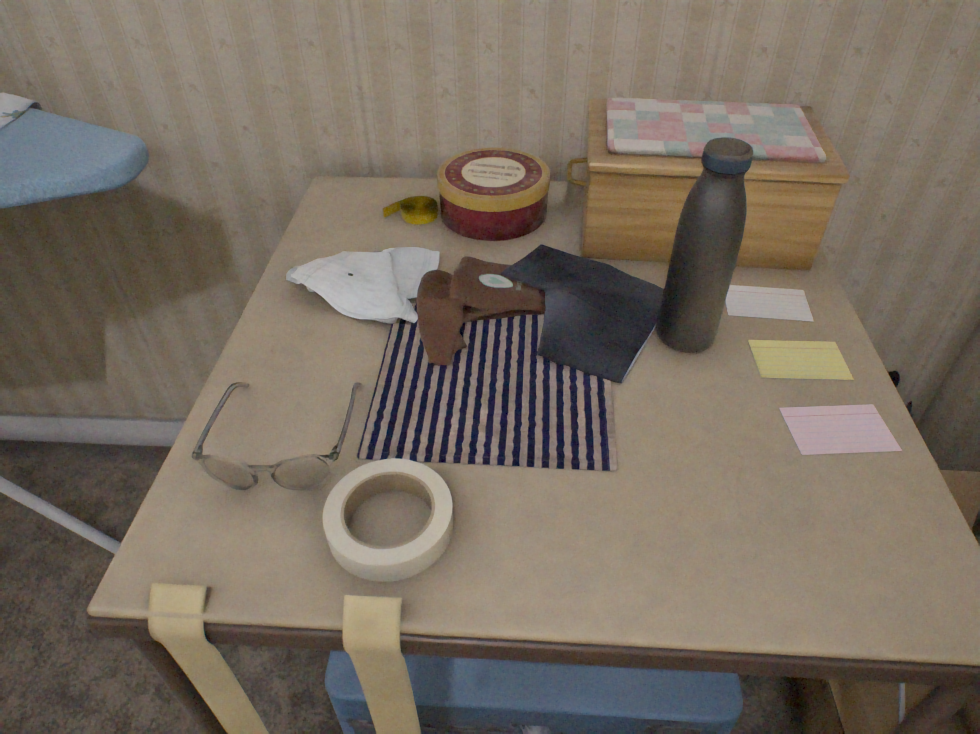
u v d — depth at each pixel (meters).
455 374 0.765
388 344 0.803
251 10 0.986
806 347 0.795
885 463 0.670
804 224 0.865
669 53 0.991
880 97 1.014
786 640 0.541
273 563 0.594
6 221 1.253
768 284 0.887
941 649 0.534
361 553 0.571
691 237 0.697
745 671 0.555
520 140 1.092
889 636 0.542
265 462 0.676
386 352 0.793
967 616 0.554
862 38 0.962
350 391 0.748
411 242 0.966
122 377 1.509
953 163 1.074
